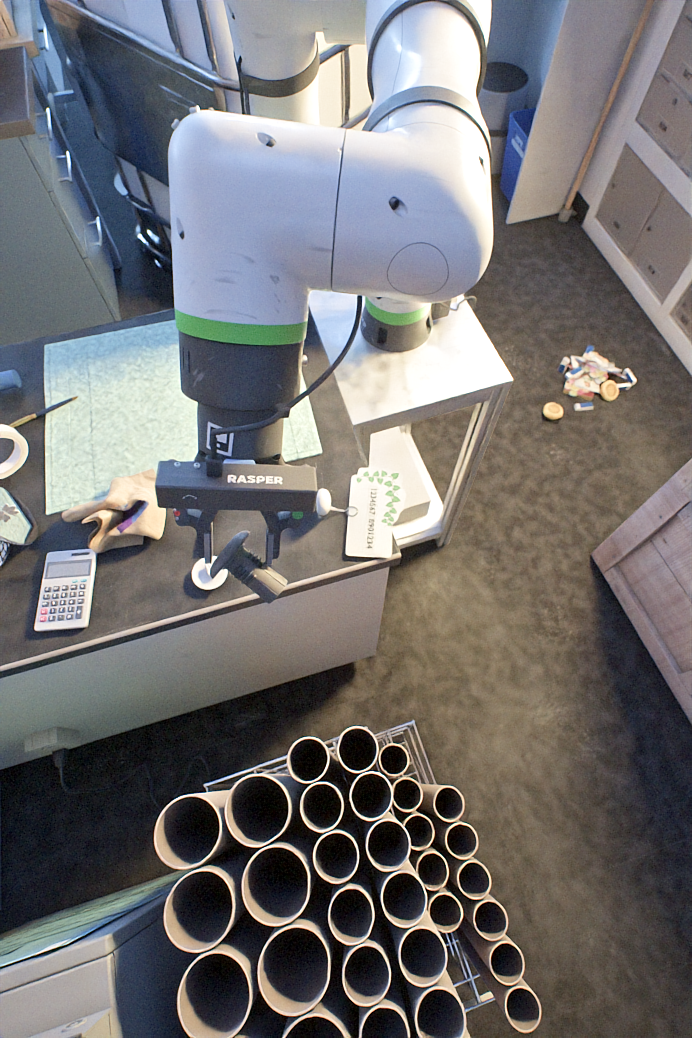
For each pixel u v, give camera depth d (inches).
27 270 74.16
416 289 15.30
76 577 33.14
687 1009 51.84
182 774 61.21
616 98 85.18
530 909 55.40
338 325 45.38
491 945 33.47
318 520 35.18
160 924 31.13
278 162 13.48
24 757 56.25
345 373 43.13
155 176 74.85
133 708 51.25
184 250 14.71
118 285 95.44
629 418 81.85
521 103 98.35
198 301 15.08
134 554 34.27
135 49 59.32
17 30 68.13
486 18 19.37
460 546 73.01
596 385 83.43
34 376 40.67
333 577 33.94
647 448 79.48
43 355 41.57
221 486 16.25
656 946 53.97
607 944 54.08
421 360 43.63
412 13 17.71
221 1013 24.84
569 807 59.37
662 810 59.14
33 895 56.38
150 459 37.15
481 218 14.09
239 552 21.03
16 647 31.78
